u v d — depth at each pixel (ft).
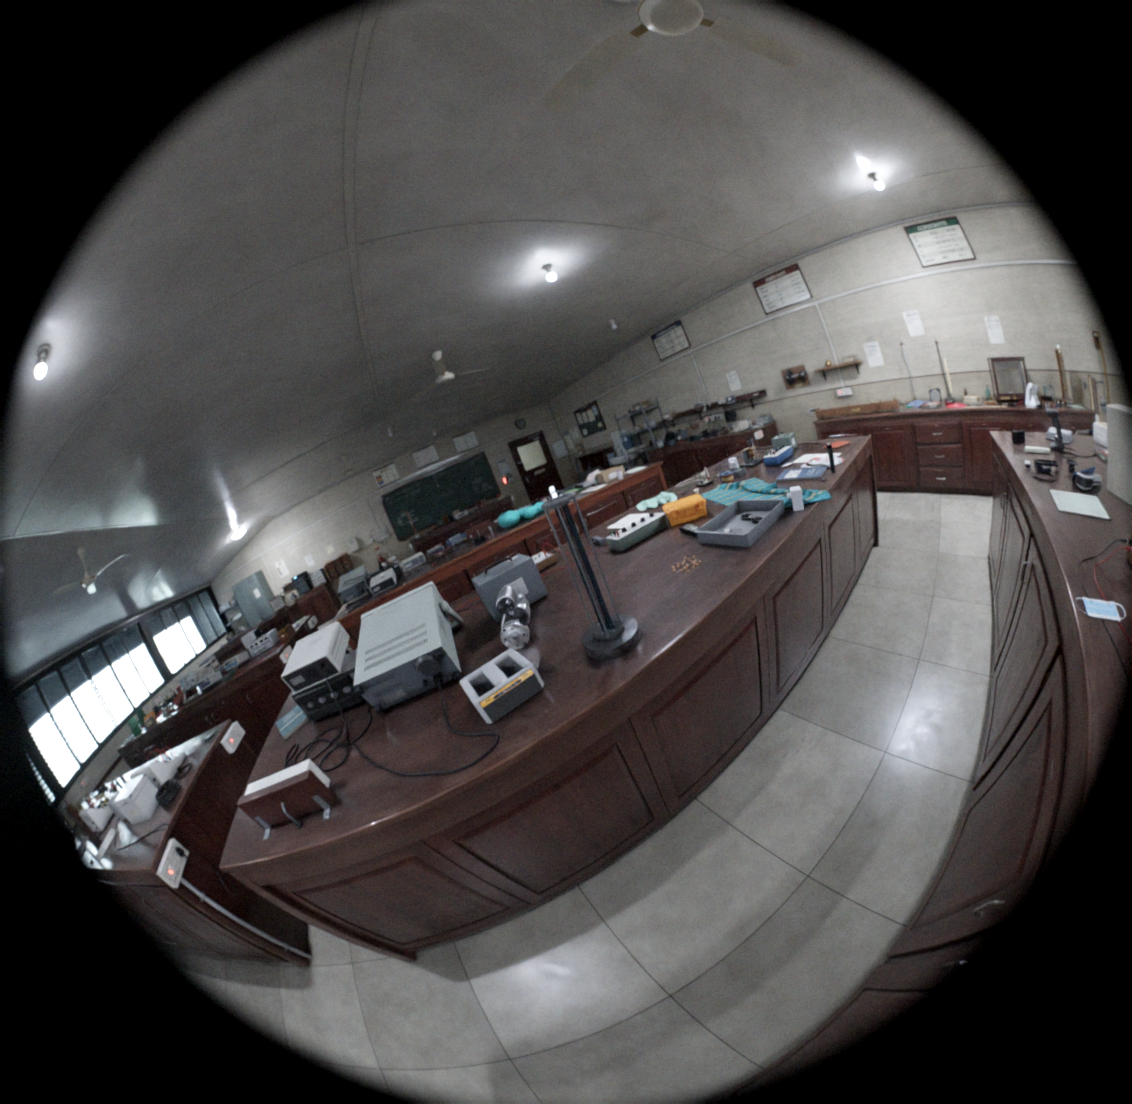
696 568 3.592
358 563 24.369
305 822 1.485
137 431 2.718
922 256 3.716
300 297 3.888
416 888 1.710
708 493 6.111
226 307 2.644
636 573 4.089
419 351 9.443
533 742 2.066
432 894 1.779
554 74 1.178
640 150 3.056
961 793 1.089
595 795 2.480
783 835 2.331
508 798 2.088
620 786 2.609
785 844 2.207
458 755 2.109
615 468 12.241
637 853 2.934
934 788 1.470
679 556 4.061
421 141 1.902
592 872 2.645
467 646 3.842
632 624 2.860
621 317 13.334
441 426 22.911
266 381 5.670
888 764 2.247
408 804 1.692
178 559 9.943
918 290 4.745
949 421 5.143
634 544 5.080
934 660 2.925
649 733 2.687
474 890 1.990
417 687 3.015
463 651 3.750
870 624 4.494
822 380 10.469
